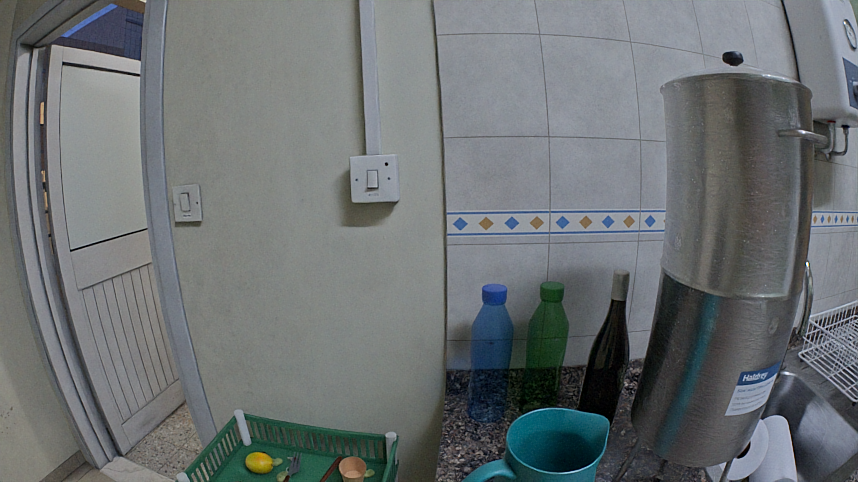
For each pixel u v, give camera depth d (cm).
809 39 35.6
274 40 72.9
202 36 76.0
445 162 69.8
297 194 77.8
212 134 79.5
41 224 118.2
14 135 100.2
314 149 75.4
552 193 66.7
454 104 67.6
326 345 82.8
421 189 72.6
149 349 179.9
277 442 88.1
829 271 49.3
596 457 29.6
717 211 27.7
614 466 45.2
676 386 32.4
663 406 33.9
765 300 23.3
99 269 148.9
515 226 69.2
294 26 71.6
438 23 65.2
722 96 24.9
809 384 37.9
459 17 64.1
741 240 25.3
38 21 88.1
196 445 163.7
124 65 157.3
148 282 185.2
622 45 58.1
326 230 77.9
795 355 50.0
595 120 62.4
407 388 80.9
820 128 45.0
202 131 79.9
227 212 82.0
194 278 87.4
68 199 131.7
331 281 79.7
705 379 28.7
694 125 29.3
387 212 74.7
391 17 67.6
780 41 45.0
